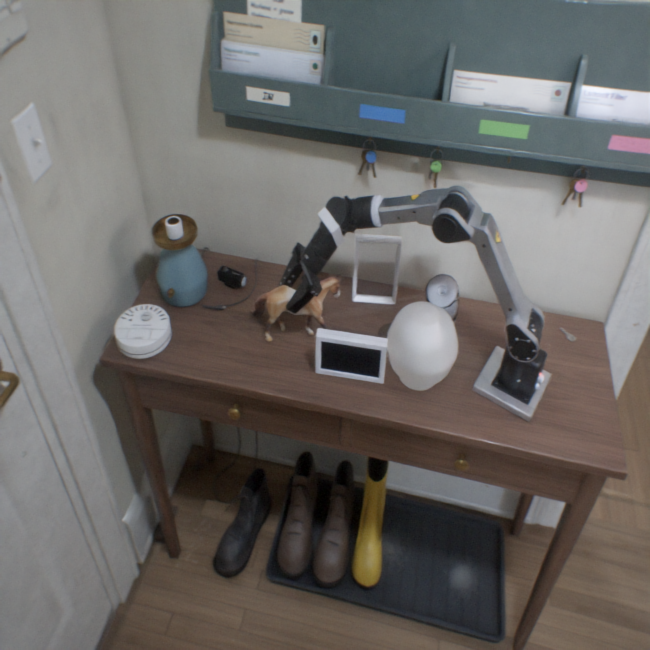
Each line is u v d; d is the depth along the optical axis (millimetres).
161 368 1408
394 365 1338
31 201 1228
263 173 1543
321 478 2152
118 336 1416
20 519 1356
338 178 1503
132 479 1857
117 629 1844
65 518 1515
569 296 1556
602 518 2117
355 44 1296
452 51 1240
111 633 1835
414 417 1331
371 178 1483
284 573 1922
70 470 1497
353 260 1638
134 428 1595
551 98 1264
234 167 1553
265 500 2018
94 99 1398
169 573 1954
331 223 1300
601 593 1949
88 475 1562
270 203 1591
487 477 1396
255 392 1372
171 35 1390
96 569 1714
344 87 1354
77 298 1430
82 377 1498
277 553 1969
